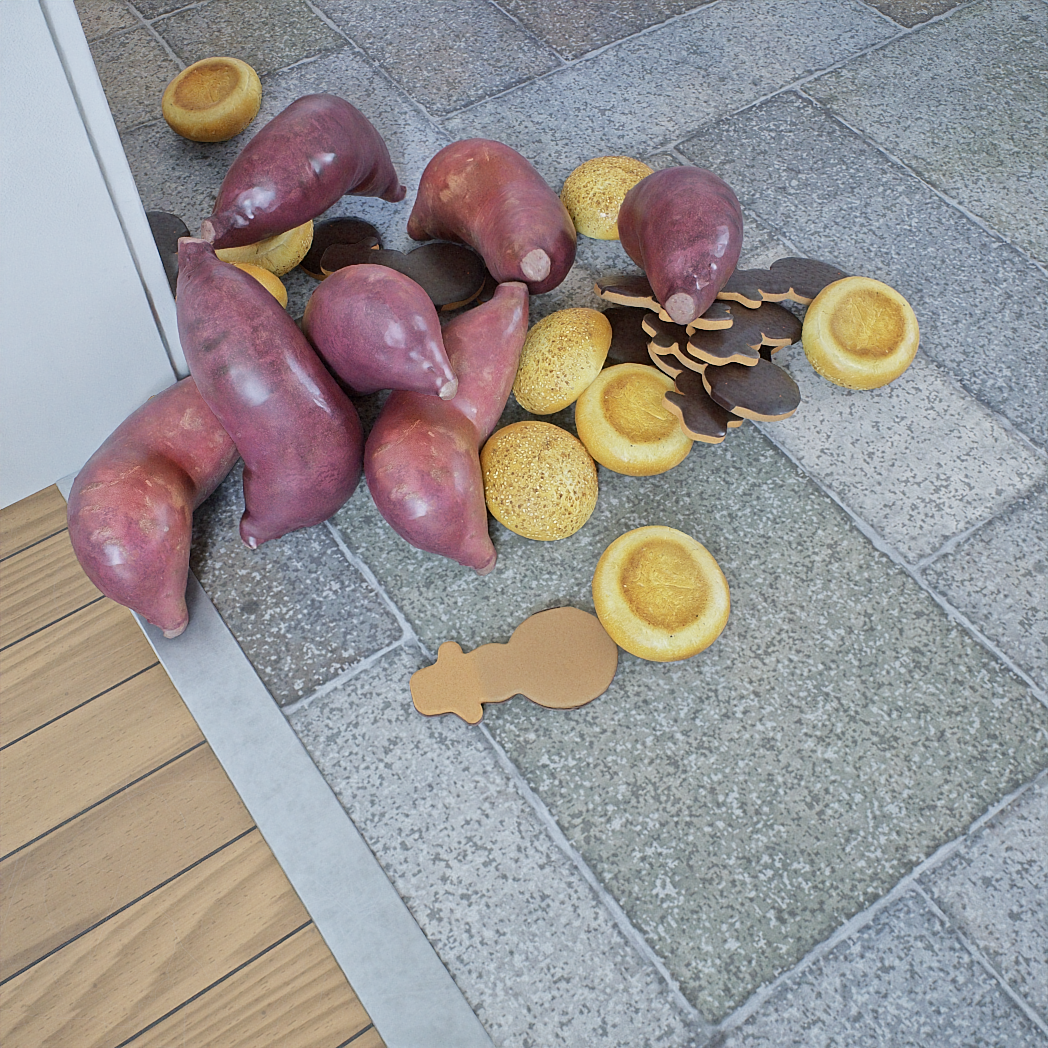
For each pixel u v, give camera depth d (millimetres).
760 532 700
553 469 679
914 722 628
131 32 1001
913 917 570
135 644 661
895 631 660
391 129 922
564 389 709
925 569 684
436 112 933
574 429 746
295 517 674
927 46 977
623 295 752
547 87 950
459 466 652
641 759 618
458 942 565
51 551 697
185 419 668
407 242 847
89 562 618
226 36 996
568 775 613
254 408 633
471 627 665
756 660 651
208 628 663
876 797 605
